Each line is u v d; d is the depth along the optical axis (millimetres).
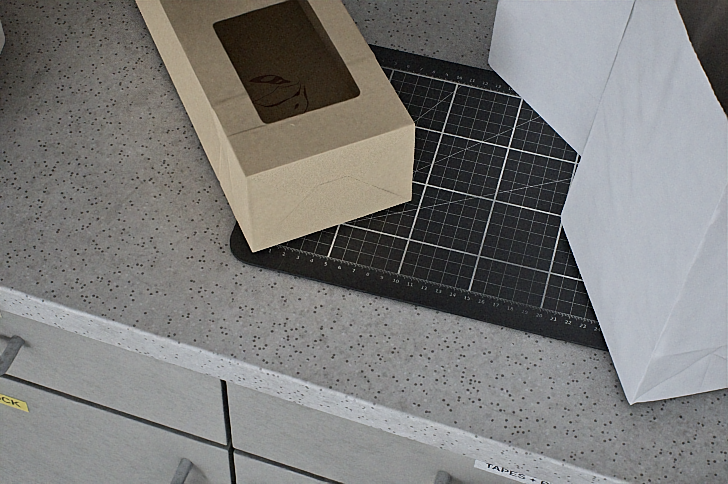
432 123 1090
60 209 1041
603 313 978
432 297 1002
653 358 908
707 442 947
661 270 867
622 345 949
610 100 912
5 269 1010
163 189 1053
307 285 1009
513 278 1013
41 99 1098
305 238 1028
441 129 1087
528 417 954
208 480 1216
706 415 958
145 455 1218
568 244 1030
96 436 1221
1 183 1052
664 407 961
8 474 1357
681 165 813
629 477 931
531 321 993
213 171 1064
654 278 878
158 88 1108
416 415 953
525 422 952
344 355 978
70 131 1082
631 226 901
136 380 1113
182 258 1019
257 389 993
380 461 1085
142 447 1207
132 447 1214
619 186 910
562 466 938
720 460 940
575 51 1011
